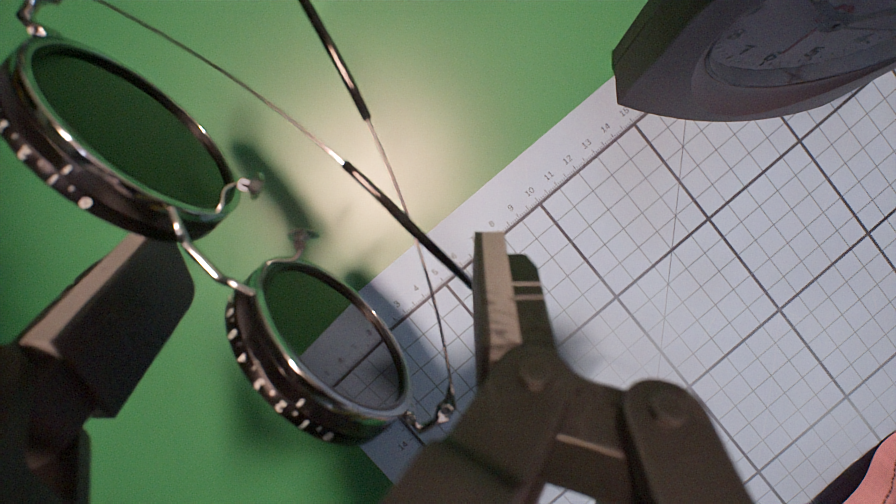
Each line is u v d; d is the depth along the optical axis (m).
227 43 0.178
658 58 0.148
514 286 0.094
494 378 0.069
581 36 0.183
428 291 0.184
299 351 0.100
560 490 0.191
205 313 0.183
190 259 0.182
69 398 0.080
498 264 0.094
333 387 0.100
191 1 0.176
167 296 0.106
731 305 0.189
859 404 0.194
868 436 0.195
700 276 0.188
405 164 0.183
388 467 0.187
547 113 0.184
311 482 0.189
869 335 0.193
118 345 0.090
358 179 0.101
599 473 0.069
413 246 0.182
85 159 0.085
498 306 0.084
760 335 0.191
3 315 0.180
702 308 0.189
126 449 0.185
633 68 0.165
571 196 0.184
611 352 0.188
